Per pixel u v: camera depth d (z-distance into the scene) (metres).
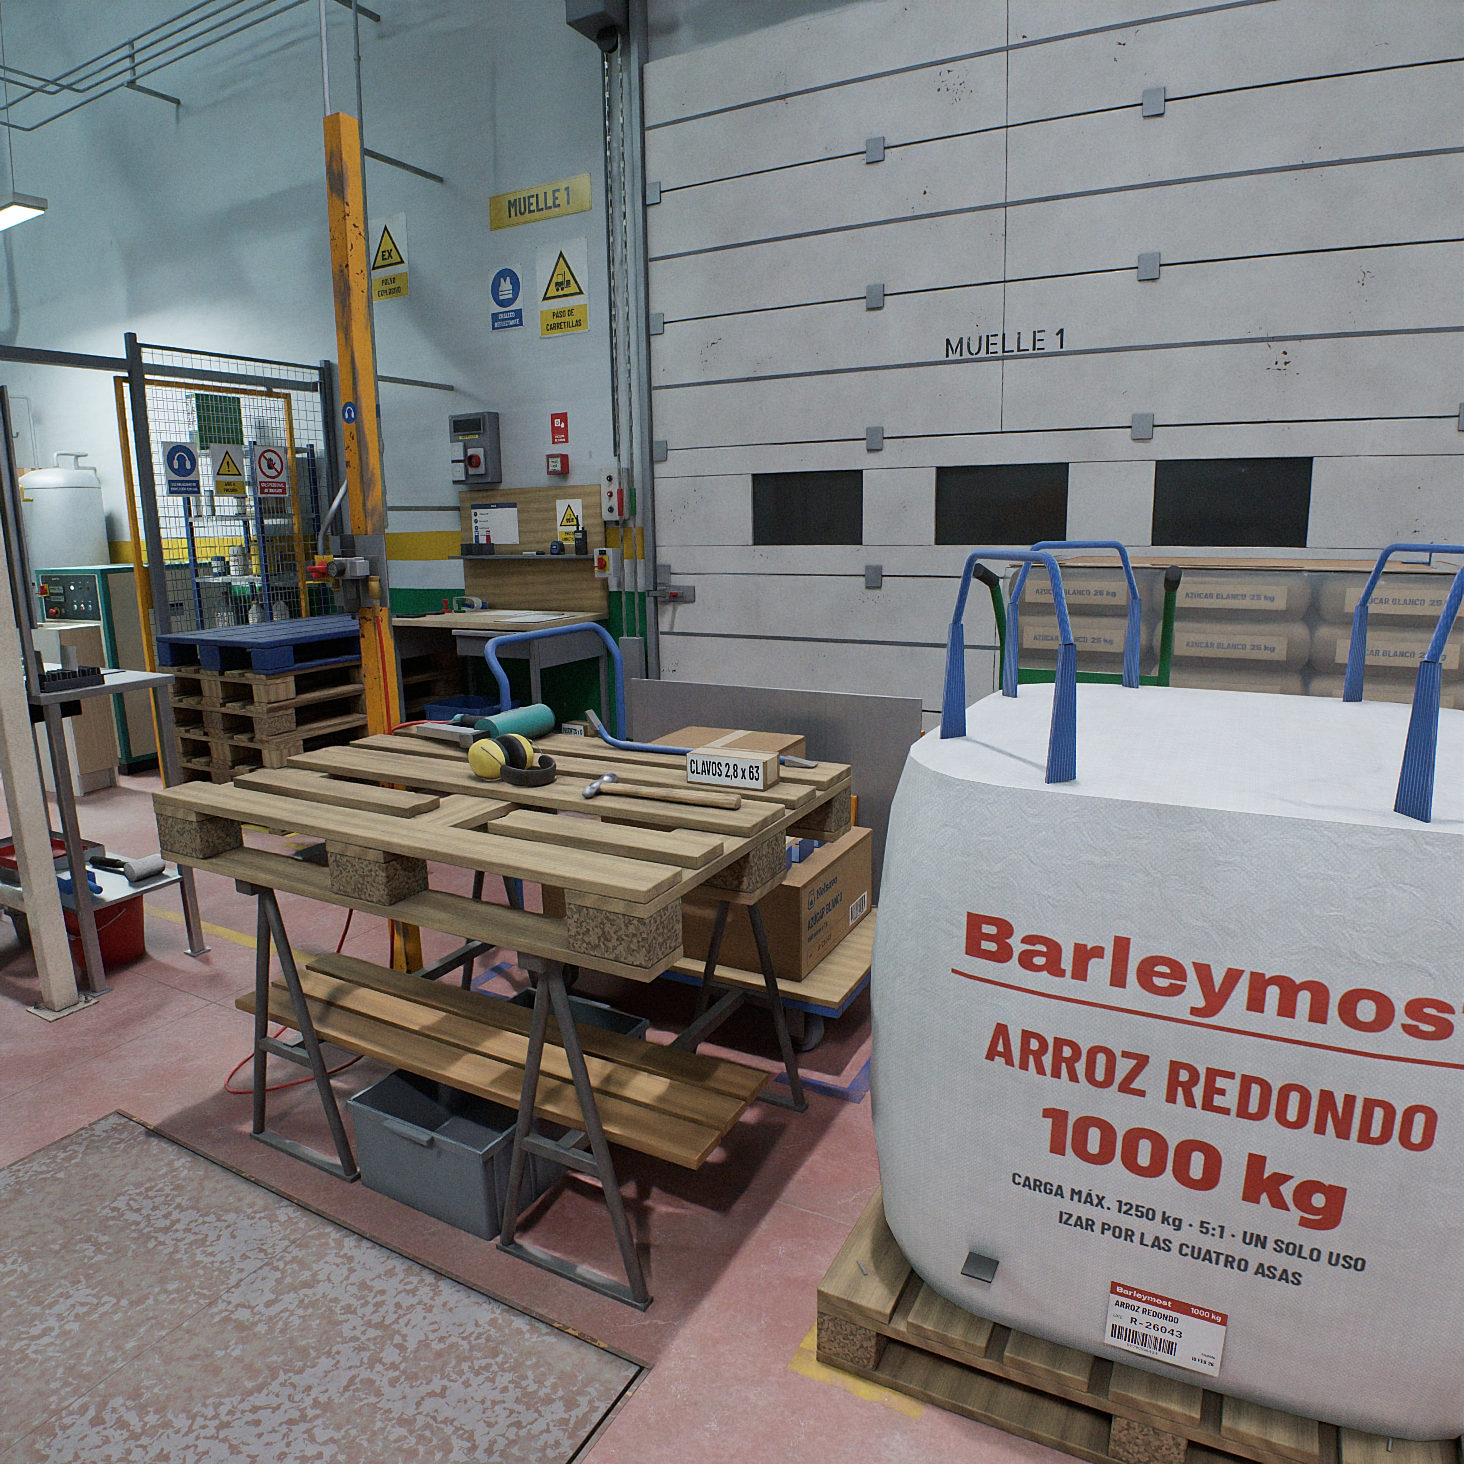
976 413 3.642
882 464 3.850
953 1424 1.396
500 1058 1.905
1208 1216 1.188
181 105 5.454
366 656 2.504
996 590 2.342
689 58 3.896
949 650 1.500
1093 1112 1.231
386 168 4.819
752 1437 1.385
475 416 4.724
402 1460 1.341
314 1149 2.073
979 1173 1.335
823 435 3.942
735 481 4.165
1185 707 1.641
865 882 2.749
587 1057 1.900
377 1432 1.386
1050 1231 1.297
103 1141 2.079
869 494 3.898
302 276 5.229
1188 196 3.171
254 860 1.889
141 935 3.038
